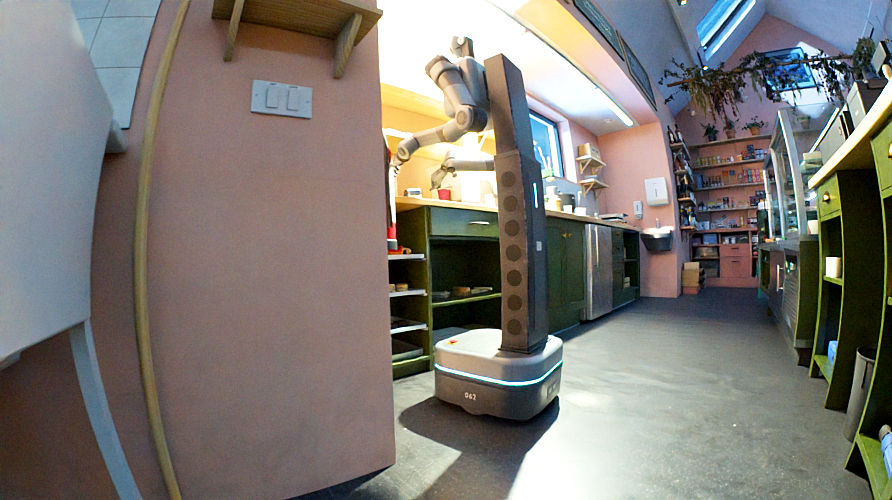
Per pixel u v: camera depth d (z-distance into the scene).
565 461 0.733
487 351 1.101
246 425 0.626
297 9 0.591
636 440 0.735
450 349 1.172
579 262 2.286
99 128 0.331
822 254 0.552
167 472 0.473
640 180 3.451
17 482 0.303
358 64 0.774
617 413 0.927
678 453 0.601
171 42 0.472
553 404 1.102
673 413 0.811
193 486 0.548
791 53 1.728
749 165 3.129
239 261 0.631
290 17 0.617
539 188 1.119
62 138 0.226
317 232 0.723
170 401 0.543
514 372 0.971
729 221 3.605
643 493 0.510
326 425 0.728
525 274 1.033
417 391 1.378
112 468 0.351
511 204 1.057
